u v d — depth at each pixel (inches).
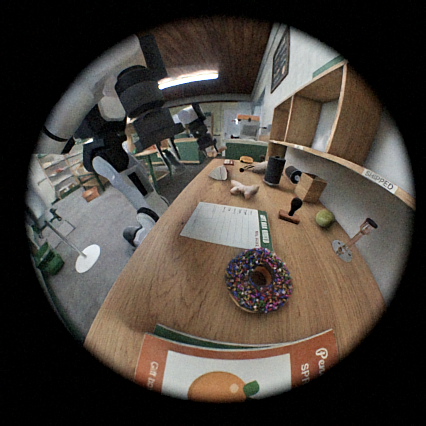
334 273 5.54
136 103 4.44
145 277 5.84
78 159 85.85
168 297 5.07
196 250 7.99
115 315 3.39
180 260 7.22
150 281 5.68
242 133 54.41
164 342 2.80
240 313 4.56
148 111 5.37
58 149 3.13
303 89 8.78
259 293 4.13
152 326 3.56
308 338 2.59
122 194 73.39
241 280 4.74
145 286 5.35
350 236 8.05
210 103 130.99
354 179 7.88
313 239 8.52
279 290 4.03
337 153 7.00
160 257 7.24
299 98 11.37
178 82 74.42
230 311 4.67
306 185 13.10
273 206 12.87
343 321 2.71
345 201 9.34
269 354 2.42
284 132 24.53
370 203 5.84
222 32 19.39
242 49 32.92
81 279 20.35
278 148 27.89
